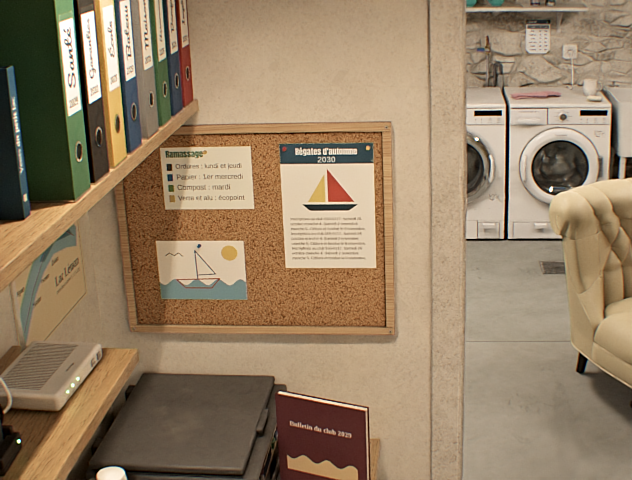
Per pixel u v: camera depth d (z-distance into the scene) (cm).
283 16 218.3
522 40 628.6
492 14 625.5
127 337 247.7
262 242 234.3
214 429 218.5
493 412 409.2
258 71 222.9
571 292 412.9
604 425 393.6
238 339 244.5
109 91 164.7
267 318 240.3
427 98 220.8
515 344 470.6
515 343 471.7
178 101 209.6
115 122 167.7
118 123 169.6
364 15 216.4
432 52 216.1
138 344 248.0
